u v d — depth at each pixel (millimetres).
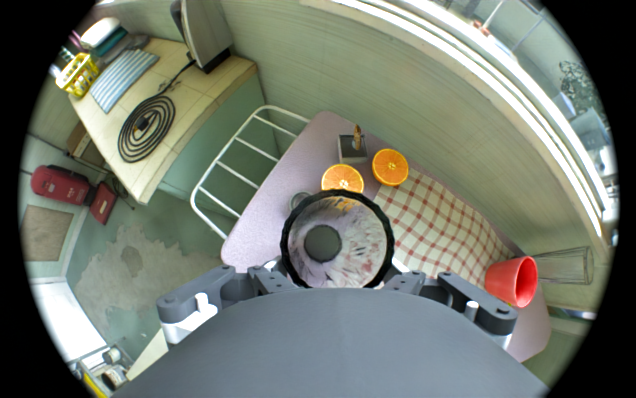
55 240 751
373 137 372
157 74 380
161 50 408
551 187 205
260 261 309
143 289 1006
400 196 348
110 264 1006
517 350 278
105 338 834
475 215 352
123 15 343
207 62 340
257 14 264
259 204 329
